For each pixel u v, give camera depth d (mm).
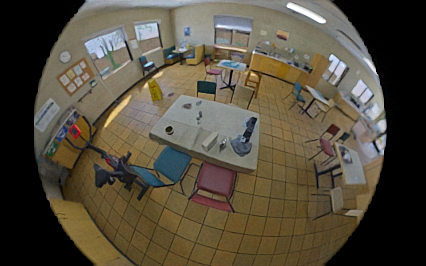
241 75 3568
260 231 881
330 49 1645
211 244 814
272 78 3715
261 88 3018
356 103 1865
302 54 2625
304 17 1274
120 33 1630
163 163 1089
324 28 1094
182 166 1079
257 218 1009
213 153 868
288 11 1448
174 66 4234
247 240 821
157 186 656
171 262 589
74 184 881
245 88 1461
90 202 825
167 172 1026
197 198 639
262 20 2337
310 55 2439
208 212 1102
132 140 1750
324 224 627
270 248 680
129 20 1610
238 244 796
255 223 967
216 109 1209
